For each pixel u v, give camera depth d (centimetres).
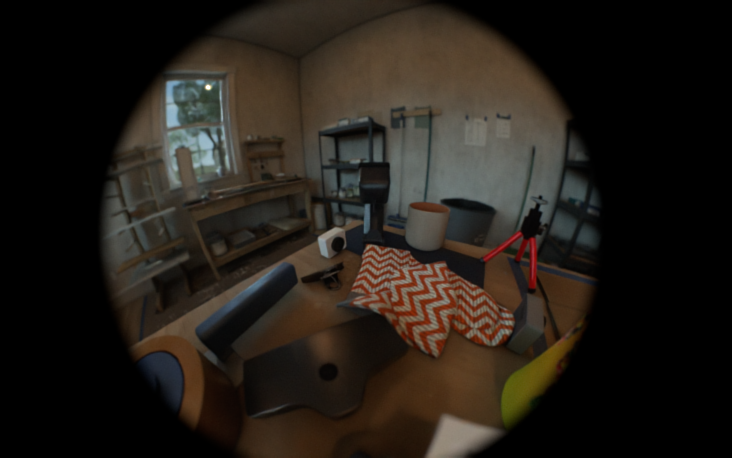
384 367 10.4
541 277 16.9
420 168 168.4
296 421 7.4
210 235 152.2
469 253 27.3
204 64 92.6
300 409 8.3
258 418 6.4
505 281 19.0
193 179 104.7
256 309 14.3
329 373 9.0
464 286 18.3
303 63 188.3
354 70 156.6
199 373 5.9
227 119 154.0
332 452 5.5
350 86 170.3
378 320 13.9
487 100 98.2
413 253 28.1
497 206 132.2
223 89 134.5
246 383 8.2
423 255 27.3
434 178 163.5
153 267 95.6
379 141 183.3
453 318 14.2
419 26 90.2
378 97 159.0
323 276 23.4
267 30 105.5
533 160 91.0
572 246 62.9
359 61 147.2
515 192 115.9
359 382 8.4
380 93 155.4
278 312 17.4
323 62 171.4
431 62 108.7
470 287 17.9
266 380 8.4
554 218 94.9
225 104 143.6
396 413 7.9
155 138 88.0
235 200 140.8
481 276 20.6
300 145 255.6
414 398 8.8
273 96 186.2
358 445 5.9
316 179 272.7
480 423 5.5
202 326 9.9
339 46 147.6
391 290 17.8
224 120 153.9
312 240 226.2
